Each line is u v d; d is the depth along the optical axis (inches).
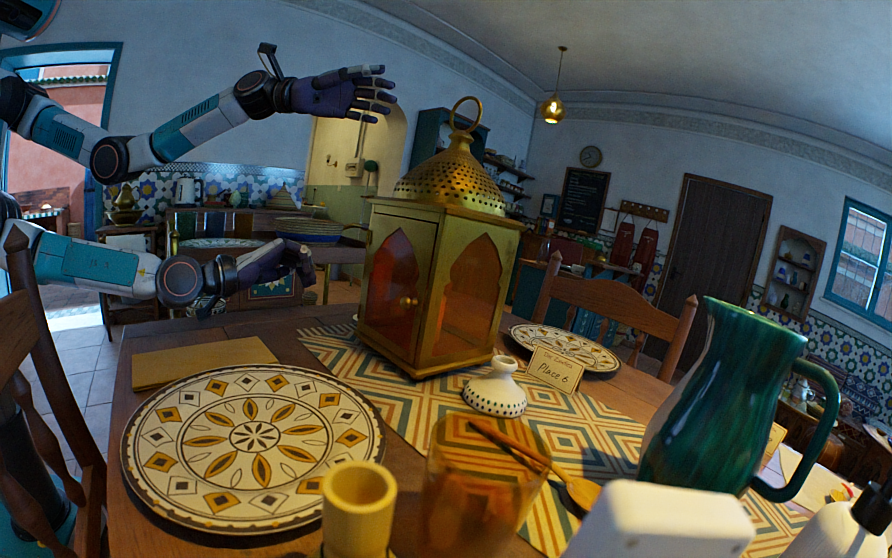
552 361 19.96
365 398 13.85
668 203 121.44
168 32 53.08
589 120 138.43
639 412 18.70
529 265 100.43
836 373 73.53
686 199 115.02
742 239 100.49
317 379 14.71
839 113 44.03
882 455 38.07
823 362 77.89
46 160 122.34
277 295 99.33
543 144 160.54
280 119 88.72
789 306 92.96
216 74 69.12
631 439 15.50
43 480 18.32
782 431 14.96
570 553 3.77
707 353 8.92
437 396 16.64
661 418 9.98
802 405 59.74
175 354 14.93
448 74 117.75
